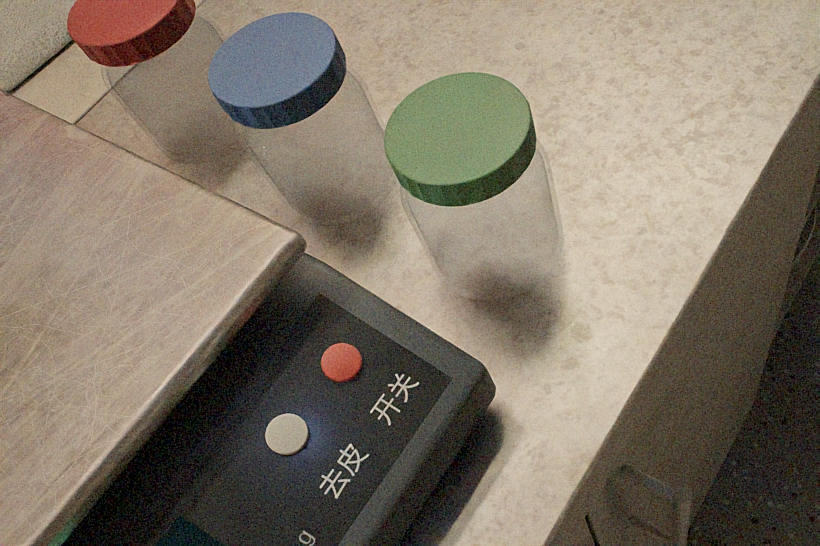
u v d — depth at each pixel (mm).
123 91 515
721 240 383
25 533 252
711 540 1184
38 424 272
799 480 1208
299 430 300
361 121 465
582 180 415
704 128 420
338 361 310
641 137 424
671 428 574
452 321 384
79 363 282
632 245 390
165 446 294
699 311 400
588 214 404
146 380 274
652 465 569
